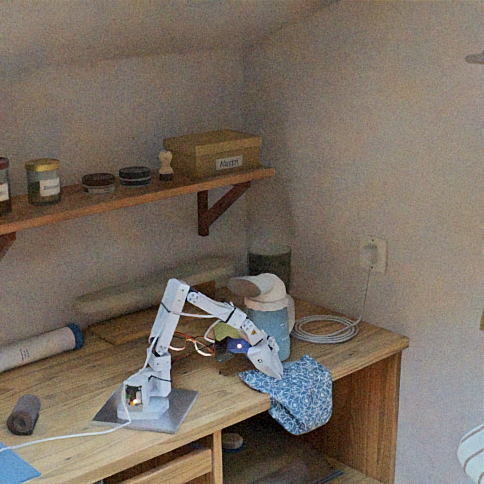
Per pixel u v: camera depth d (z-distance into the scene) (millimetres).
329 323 2245
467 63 1883
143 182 2090
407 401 2206
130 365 2017
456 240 2001
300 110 2280
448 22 1897
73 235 2152
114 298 2123
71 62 2037
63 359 2048
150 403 1787
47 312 2147
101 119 2137
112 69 2127
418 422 2192
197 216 2400
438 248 2043
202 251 2437
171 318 1755
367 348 2095
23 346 1994
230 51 2357
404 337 2154
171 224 2347
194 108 2318
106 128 2152
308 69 2230
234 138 2219
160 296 2372
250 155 2244
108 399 1836
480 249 1957
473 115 1900
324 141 2240
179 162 2202
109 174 2064
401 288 2149
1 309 2060
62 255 2143
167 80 2242
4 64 1882
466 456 1641
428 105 1983
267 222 2458
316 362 1993
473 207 1949
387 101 2066
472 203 1948
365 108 2120
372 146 2128
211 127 2369
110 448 1663
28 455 1634
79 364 2022
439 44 1926
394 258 2147
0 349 1967
